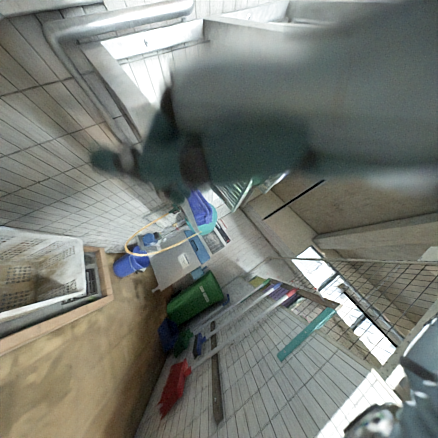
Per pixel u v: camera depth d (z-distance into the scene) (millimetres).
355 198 1548
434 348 119
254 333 770
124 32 272
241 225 2445
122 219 826
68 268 592
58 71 269
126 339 848
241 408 476
